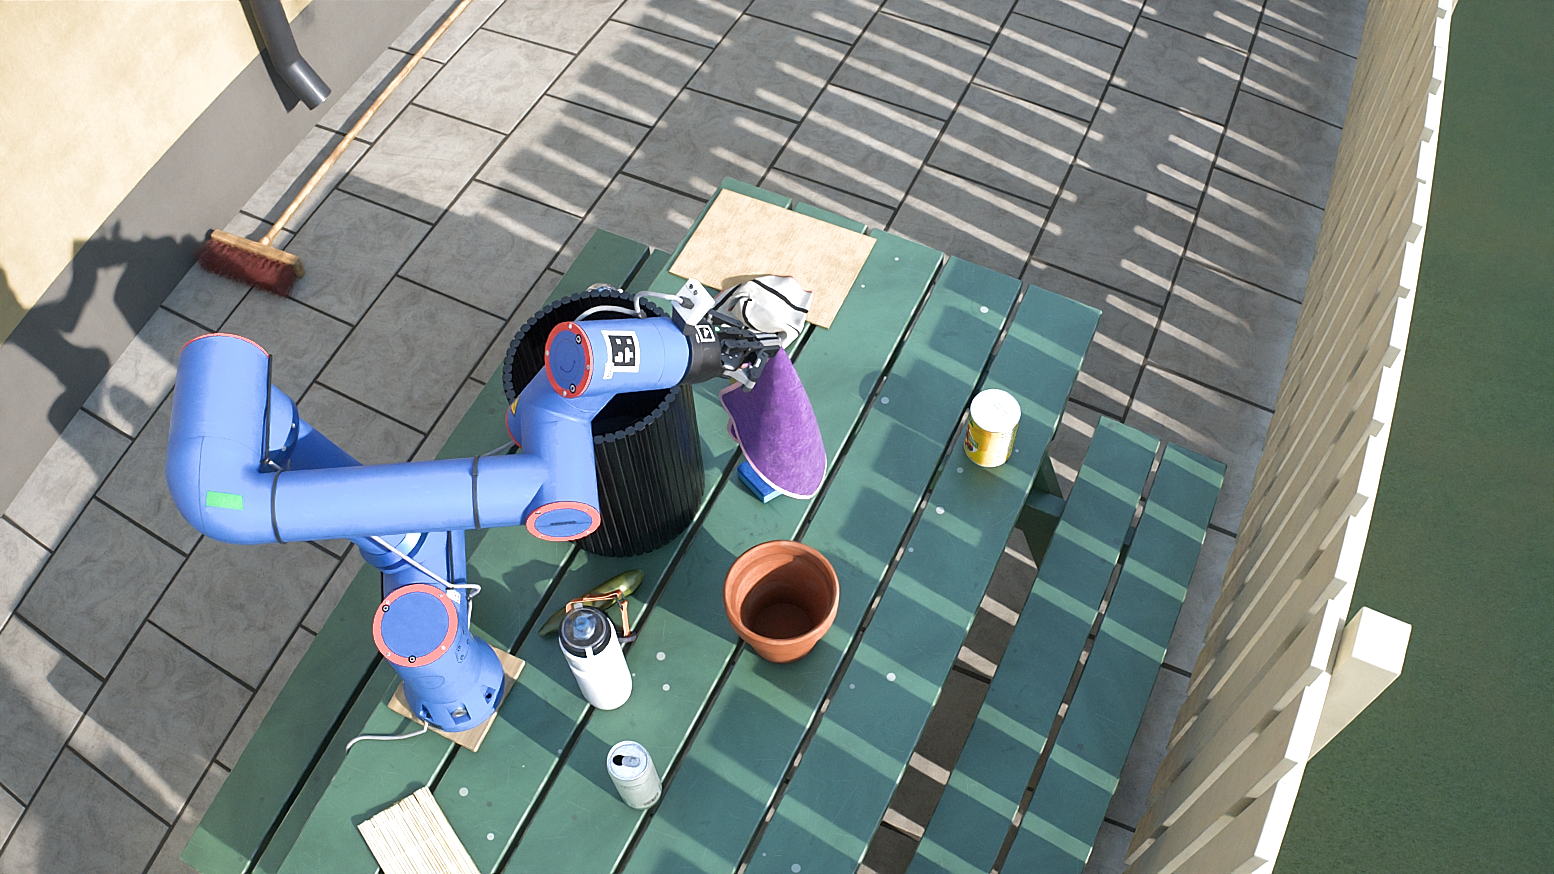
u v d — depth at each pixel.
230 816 1.918
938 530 1.889
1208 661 2.280
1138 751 2.415
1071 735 2.002
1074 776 1.963
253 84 3.103
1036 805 1.938
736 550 1.875
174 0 2.704
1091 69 3.494
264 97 3.166
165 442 2.838
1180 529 2.206
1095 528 2.211
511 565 1.863
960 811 1.937
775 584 1.785
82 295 2.776
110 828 2.305
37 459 2.793
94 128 2.619
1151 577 2.156
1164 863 1.792
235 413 1.296
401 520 1.285
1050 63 3.505
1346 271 2.317
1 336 2.553
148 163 2.841
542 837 1.635
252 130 3.172
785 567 1.758
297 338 3.002
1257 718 1.575
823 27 3.593
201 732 2.436
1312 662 1.391
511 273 3.099
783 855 1.623
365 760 1.691
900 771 1.686
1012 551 2.669
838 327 2.097
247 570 2.649
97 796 2.342
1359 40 3.604
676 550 1.877
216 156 3.074
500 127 3.387
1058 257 3.107
